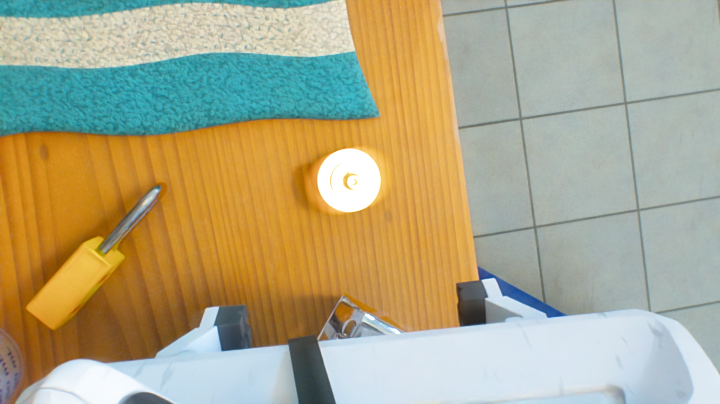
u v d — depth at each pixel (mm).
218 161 440
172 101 427
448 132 455
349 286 455
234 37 431
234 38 431
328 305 454
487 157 1380
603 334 223
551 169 1397
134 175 435
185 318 444
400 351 225
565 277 1416
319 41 434
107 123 424
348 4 442
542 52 1377
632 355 212
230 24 430
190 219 440
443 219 458
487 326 234
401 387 209
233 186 442
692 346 208
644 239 1429
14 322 433
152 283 441
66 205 431
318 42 434
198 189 440
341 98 437
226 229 443
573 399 201
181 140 436
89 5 420
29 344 435
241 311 278
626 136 1409
